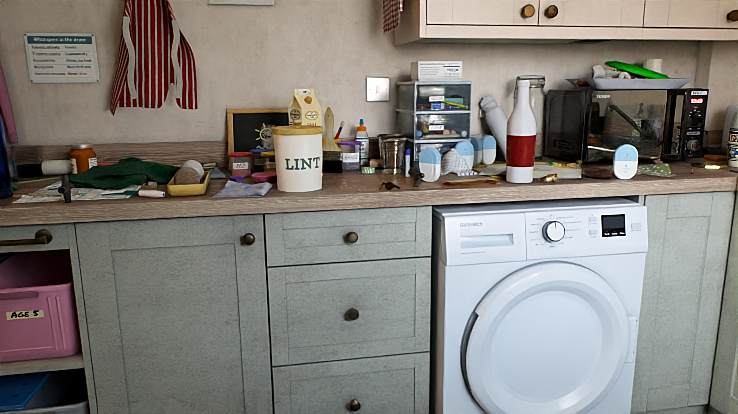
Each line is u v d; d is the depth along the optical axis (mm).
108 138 1889
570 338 1592
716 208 1696
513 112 1565
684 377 1814
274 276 1478
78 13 1796
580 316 1586
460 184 1572
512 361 1573
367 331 1566
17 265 1682
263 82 1947
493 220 1508
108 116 1875
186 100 1900
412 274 1556
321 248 1487
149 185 1569
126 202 1365
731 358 1743
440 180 1641
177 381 1491
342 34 1964
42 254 1761
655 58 2209
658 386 1801
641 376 1772
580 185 1571
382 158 1933
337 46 1969
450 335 1538
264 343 1511
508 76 2110
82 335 1417
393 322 1575
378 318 1564
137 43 1833
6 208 1307
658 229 1672
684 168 1840
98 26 1814
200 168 1594
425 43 2025
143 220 1386
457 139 1821
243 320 1487
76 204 1346
